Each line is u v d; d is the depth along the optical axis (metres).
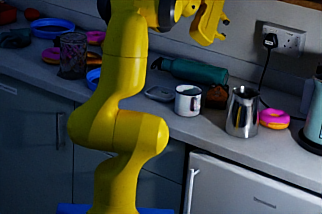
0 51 2.674
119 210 1.826
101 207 1.830
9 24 2.963
